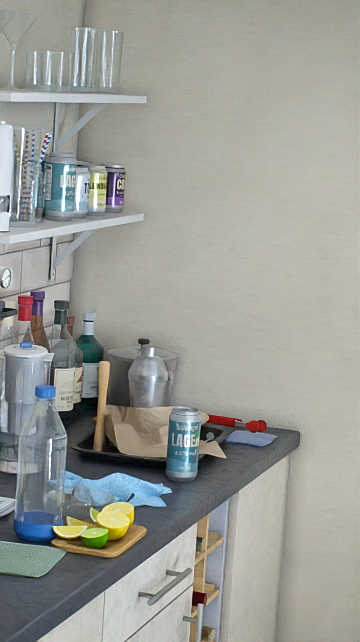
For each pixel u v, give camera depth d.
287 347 3.871
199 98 3.867
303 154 3.800
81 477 3.208
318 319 3.837
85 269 4.019
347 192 3.777
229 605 3.548
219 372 3.936
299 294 3.845
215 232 3.895
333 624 3.919
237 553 3.552
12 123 3.621
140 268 3.970
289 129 3.804
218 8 3.824
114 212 3.848
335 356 3.835
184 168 3.901
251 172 3.847
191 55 3.861
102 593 2.766
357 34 3.723
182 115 3.886
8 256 3.665
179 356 3.965
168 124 3.901
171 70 3.882
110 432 3.507
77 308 4.039
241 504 3.538
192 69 3.864
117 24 3.912
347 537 3.880
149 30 3.888
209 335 3.933
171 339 3.966
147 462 3.428
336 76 3.751
